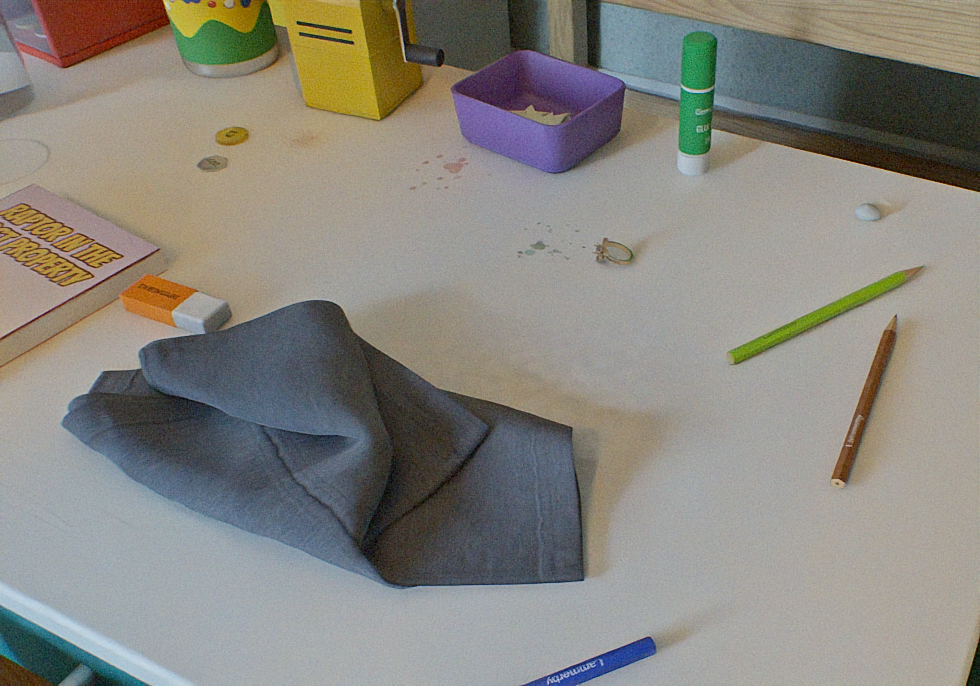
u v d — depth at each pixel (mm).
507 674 409
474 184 680
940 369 544
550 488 467
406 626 426
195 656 416
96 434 484
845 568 448
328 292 594
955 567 448
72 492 481
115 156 708
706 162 685
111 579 444
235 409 486
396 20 712
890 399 527
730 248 626
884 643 420
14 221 620
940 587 440
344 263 615
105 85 786
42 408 523
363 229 642
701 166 684
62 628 434
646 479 486
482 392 531
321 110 756
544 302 587
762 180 684
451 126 738
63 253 595
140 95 774
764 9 698
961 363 548
